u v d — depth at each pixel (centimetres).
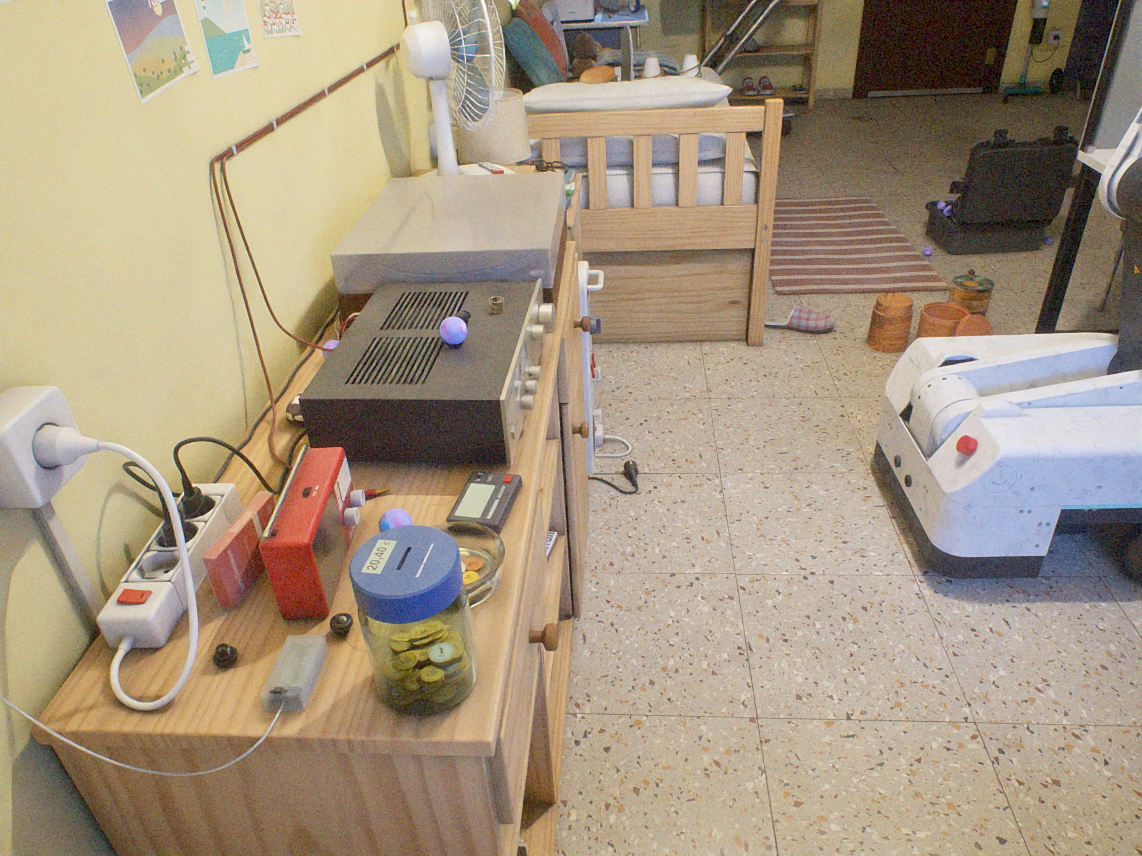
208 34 106.2
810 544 198.4
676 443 237.9
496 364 103.2
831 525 203.9
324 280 145.4
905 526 202.2
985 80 597.0
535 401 115.3
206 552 88.0
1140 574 179.3
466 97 213.5
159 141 95.2
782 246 362.6
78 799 80.8
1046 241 349.8
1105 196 167.4
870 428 239.3
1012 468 163.9
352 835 79.5
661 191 263.5
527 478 99.9
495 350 106.5
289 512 80.3
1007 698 158.4
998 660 166.2
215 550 80.8
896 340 274.7
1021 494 167.1
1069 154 318.3
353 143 160.8
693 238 267.5
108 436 85.7
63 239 79.1
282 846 81.3
